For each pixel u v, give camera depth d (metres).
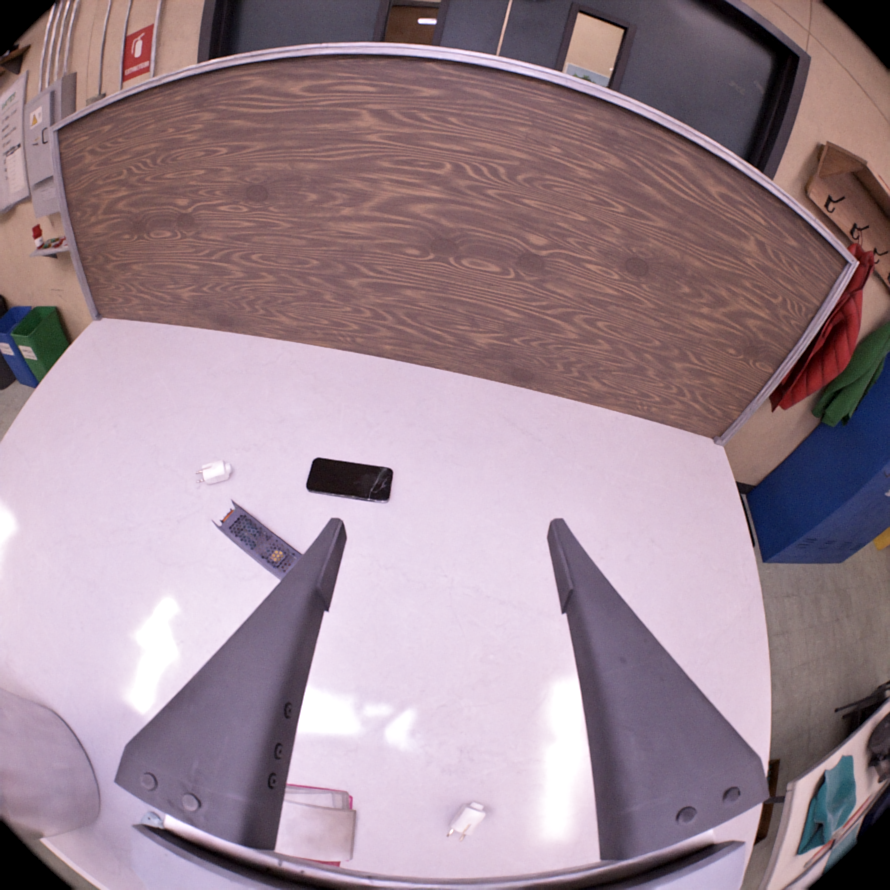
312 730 0.412
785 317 0.592
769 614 1.442
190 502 0.585
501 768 0.412
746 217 0.471
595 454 0.804
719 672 0.519
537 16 0.572
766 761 0.374
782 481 1.633
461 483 0.706
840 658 1.223
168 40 0.490
